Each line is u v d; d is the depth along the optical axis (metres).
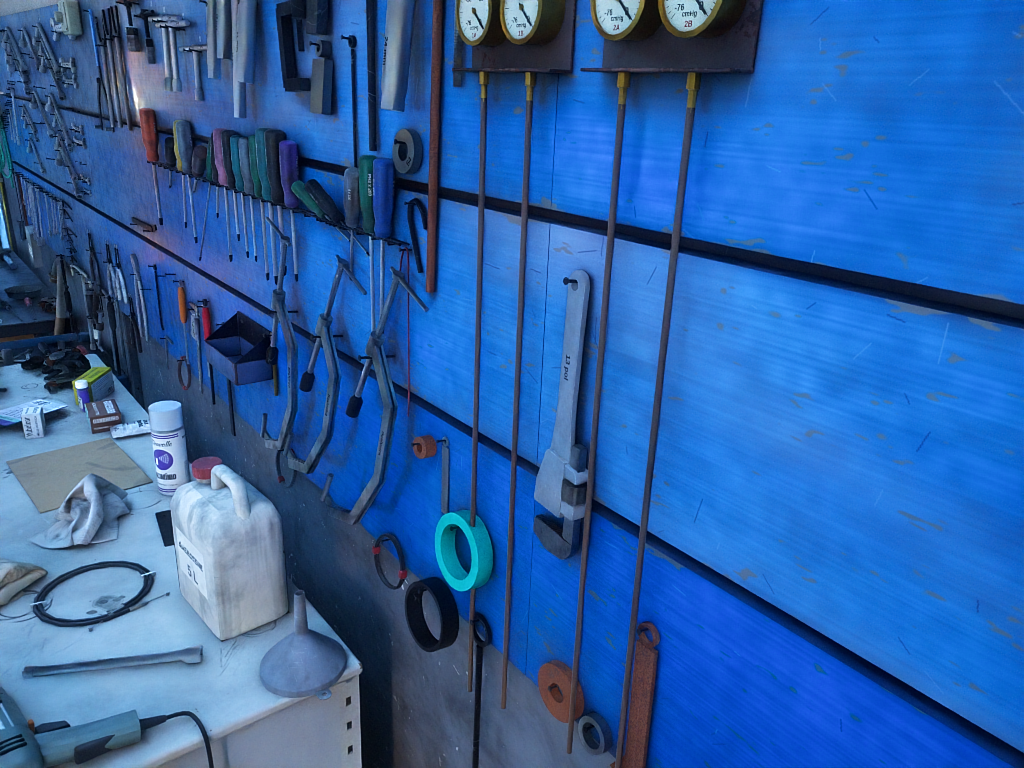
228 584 1.250
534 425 0.914
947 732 0.586
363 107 1.087
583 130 0.762
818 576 0.647
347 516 1.235
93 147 2.411
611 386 0.798
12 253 4.552
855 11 0.540
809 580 0.654
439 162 0.967
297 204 1.291
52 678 1.196
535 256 0.855
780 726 0.709
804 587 0.660
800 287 0.610
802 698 0.683
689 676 0.789
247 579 1.271
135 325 2.398
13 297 3.623
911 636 0.593
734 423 0.684
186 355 1.990
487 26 0.795
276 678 1.179
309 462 1.331
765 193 0.619
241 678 1.207
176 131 1.648
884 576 0.601
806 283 0.605
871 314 0.569
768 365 0.646
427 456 1.101
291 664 1.183
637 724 0.855
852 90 0.551
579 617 0.883
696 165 0.665
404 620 1.429
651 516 0.788
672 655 0.802
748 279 0.645
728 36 0.616
